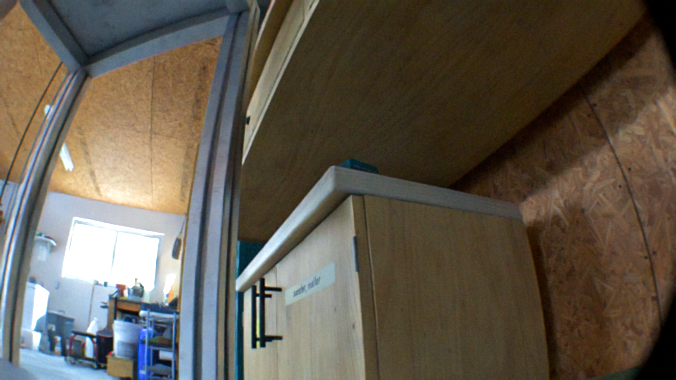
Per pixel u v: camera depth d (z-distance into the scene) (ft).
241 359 3.436
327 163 2.353
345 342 1.253
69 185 13.497
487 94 1.753
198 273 0.997
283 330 1.950
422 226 1.507
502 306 1.472
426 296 1.331
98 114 9.620
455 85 1.704
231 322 0.992
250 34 1.604
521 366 1.333
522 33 1.345
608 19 1.127
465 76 1.641
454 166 2.435
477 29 1.364
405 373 1.124
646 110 1.248
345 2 1.281
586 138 1.732
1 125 9.181
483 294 1.459
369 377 1.078
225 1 1.599
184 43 1.818
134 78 8.526
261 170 2.401
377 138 2.121
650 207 1.197
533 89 1.686
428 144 2.186
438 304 1.334
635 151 1.338
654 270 1.090
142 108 9.645
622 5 1.015
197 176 1.164
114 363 7.902
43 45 6.764
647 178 1.239
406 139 2.135
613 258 1.409
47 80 7.908
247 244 4.164
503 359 1.315
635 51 1.284
